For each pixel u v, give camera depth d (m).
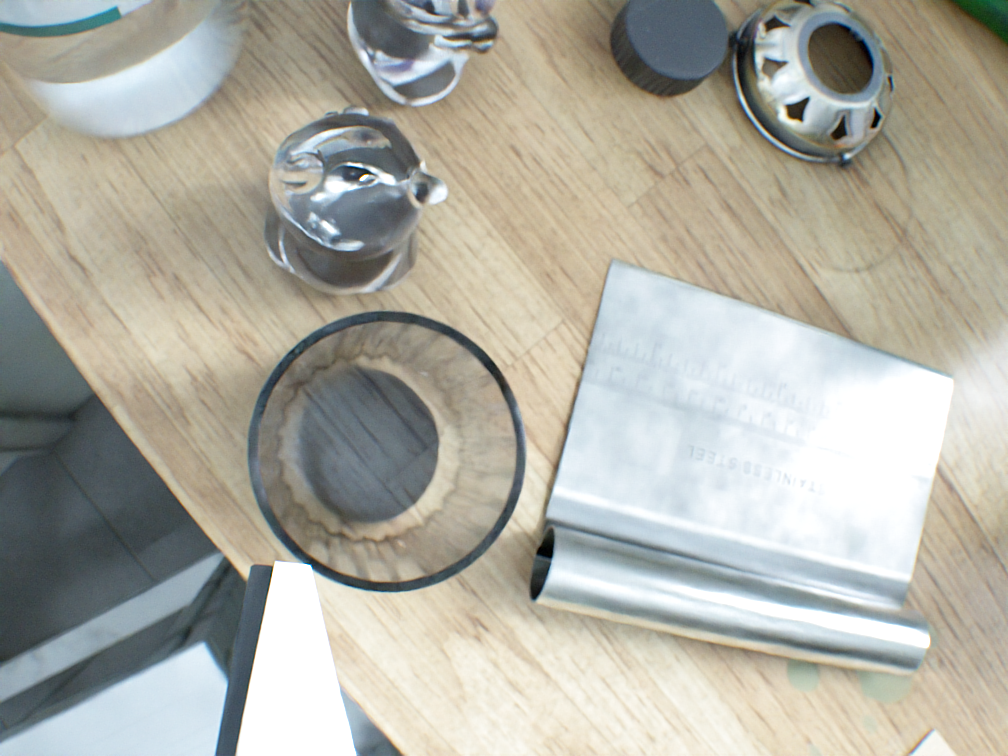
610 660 0.342
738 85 0.360
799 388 0.359
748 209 0.361
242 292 0.326
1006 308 0.382
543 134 0.348
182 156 0.324
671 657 0.346
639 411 0.347
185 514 1.184
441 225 0.339
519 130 0.346
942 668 0.367
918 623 0.341
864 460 0.363
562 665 0.339
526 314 0.343
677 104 0.358
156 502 1.178
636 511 0.344
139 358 0.318
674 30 0.338
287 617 0.073
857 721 0.359
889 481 0.364
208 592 0.681
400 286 0.336
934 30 0.384
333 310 0.331
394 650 0.328
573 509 0.340
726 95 0.362
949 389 0.373
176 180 0.323
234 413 0.323
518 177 0.345
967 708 0.369
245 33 0.330
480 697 0.333
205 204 0.325
